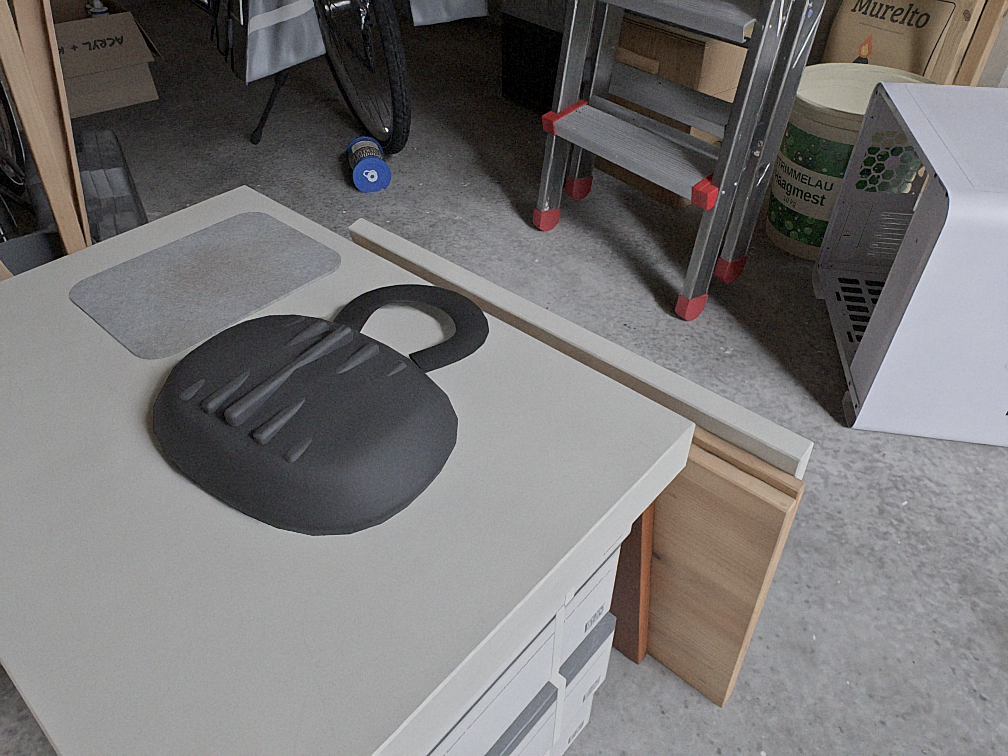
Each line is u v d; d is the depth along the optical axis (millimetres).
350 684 301
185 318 493
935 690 784
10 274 718
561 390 439
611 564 555
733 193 1167
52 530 362
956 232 846
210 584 337
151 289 520
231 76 2304
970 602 865
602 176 1743
